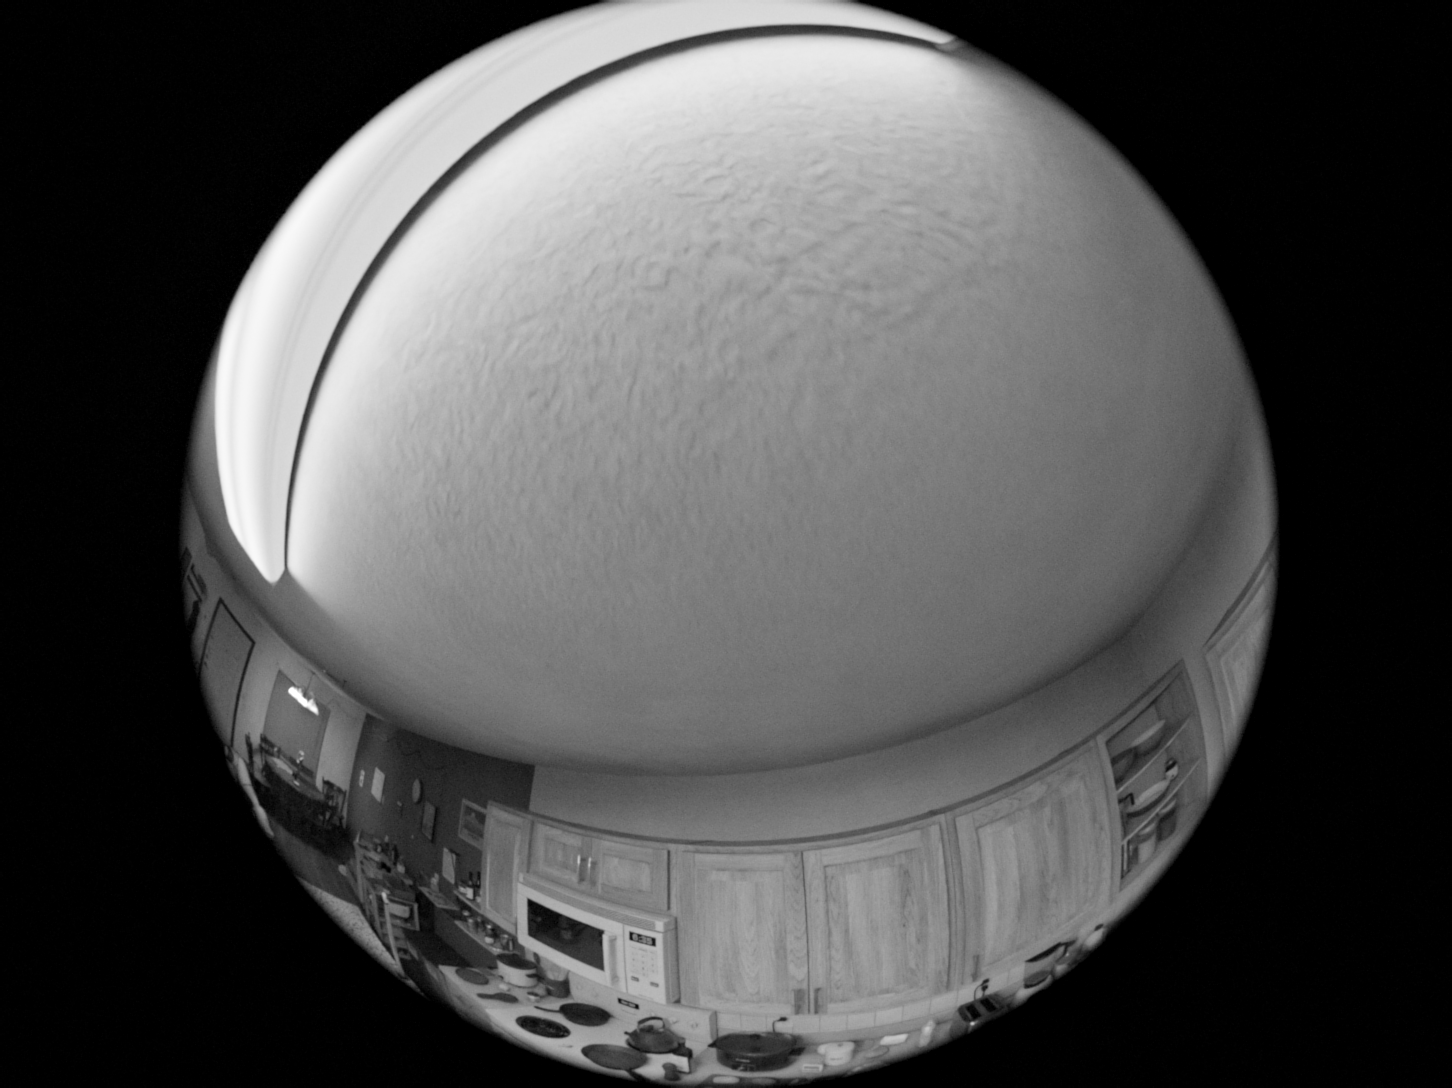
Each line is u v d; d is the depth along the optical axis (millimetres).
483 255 105
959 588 322
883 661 438
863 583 303
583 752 954
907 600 329
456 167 56
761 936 527
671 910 666
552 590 299
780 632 359
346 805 1470
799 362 166
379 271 83
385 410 154
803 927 521
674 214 109
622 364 164
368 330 108
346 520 220
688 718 585
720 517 243
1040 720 844
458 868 1025
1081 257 80
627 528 247
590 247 117
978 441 197
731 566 280
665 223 112
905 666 462
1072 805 406
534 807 1360
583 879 776
